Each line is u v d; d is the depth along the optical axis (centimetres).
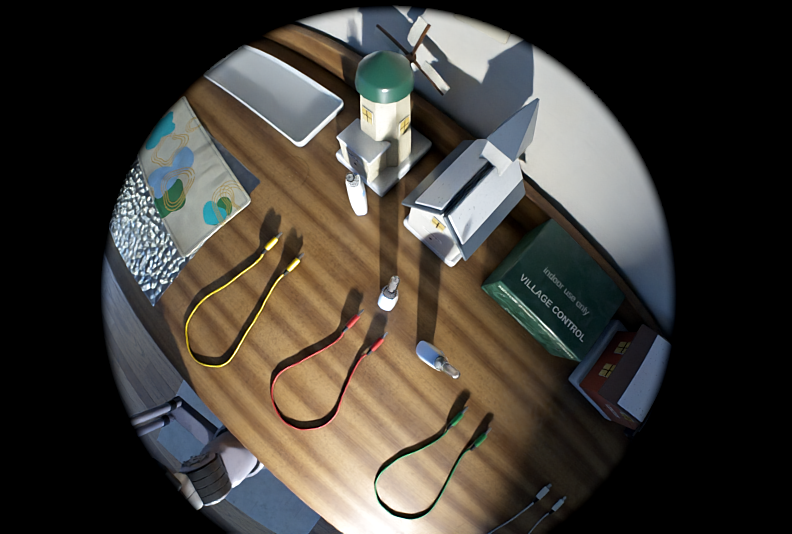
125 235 41.8
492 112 30.9
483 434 38.5
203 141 42.8
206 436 47.2
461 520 37.9
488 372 39.9
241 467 41.1
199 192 42.0
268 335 40.4
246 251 41.4
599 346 38.2
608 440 38.8
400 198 42.1
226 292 40.9
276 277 41.1
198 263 41.3
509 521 37.5
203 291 40.9
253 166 42.6
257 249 41.5
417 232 39.0
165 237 41.7
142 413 37.2
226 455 39.9
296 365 40.0
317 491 38.4
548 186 34.0
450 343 40.2
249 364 40.0
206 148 42.7
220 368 39.9
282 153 42.8
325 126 43.2
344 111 43.4
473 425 39.2
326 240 41.5
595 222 32.1
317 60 42.8
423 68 27.7
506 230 41.7
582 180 28.8
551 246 33.8
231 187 42.0
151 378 123.6
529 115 20.3
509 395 39.6
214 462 35.4
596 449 38.7
